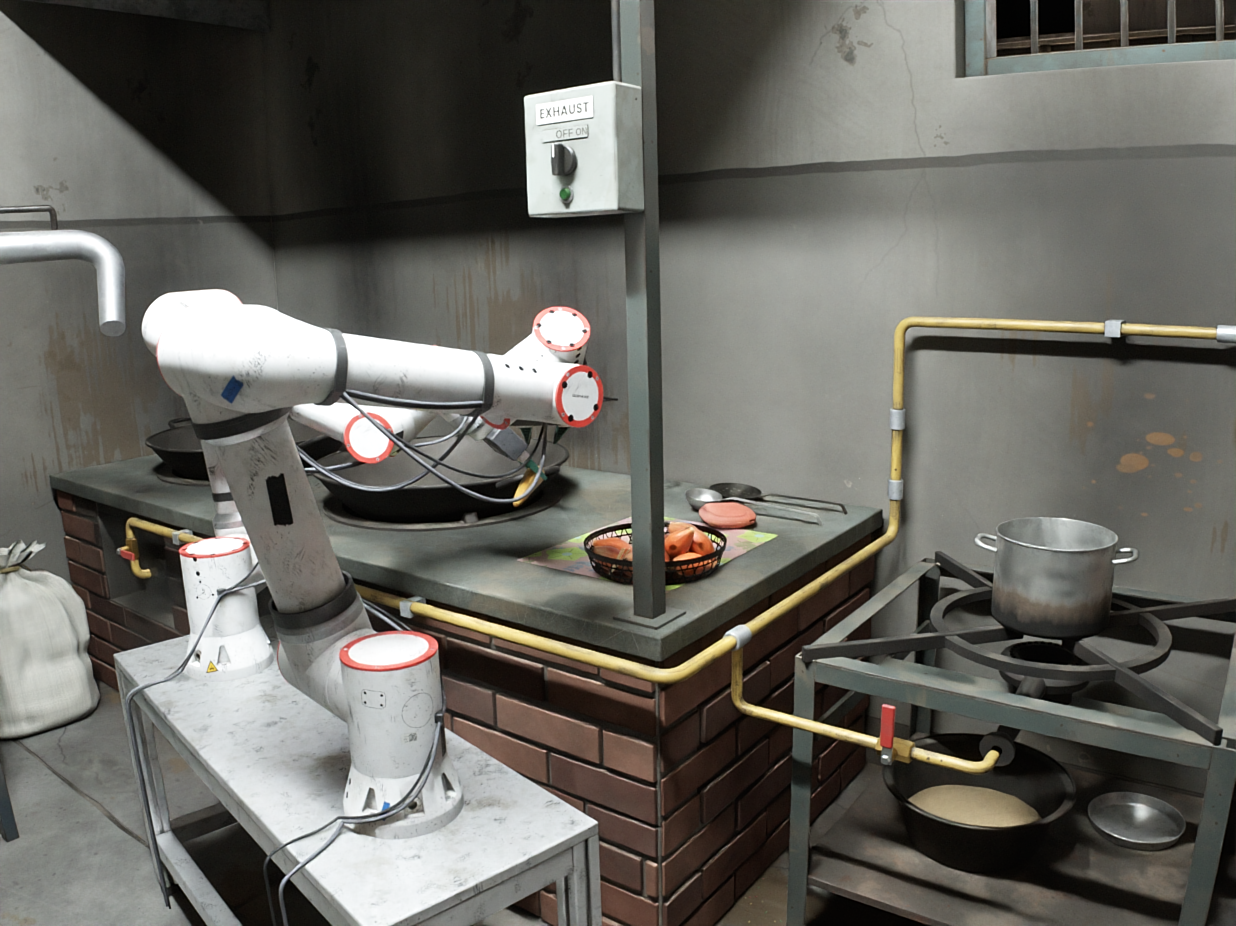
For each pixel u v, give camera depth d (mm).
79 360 2708
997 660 1405
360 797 1109
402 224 2802
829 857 1604
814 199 2030
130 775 2173
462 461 2459
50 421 2655
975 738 1755
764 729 1713
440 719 1120
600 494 2235
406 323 2864
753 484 2249
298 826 1122
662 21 2166
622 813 1514
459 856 1064
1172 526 1713
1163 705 1240
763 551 1767
